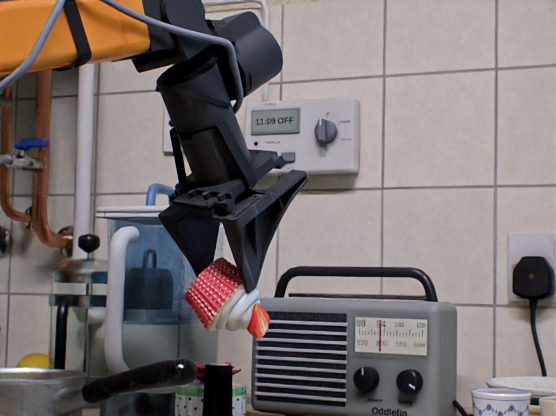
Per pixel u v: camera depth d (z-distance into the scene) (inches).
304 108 55.48
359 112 55.19
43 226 59.25
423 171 54.01
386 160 54.84
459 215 53.10
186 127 37.23
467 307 52.59
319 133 54.05
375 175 55.02
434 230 53.55
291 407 50.15
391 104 54.97
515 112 52.37
